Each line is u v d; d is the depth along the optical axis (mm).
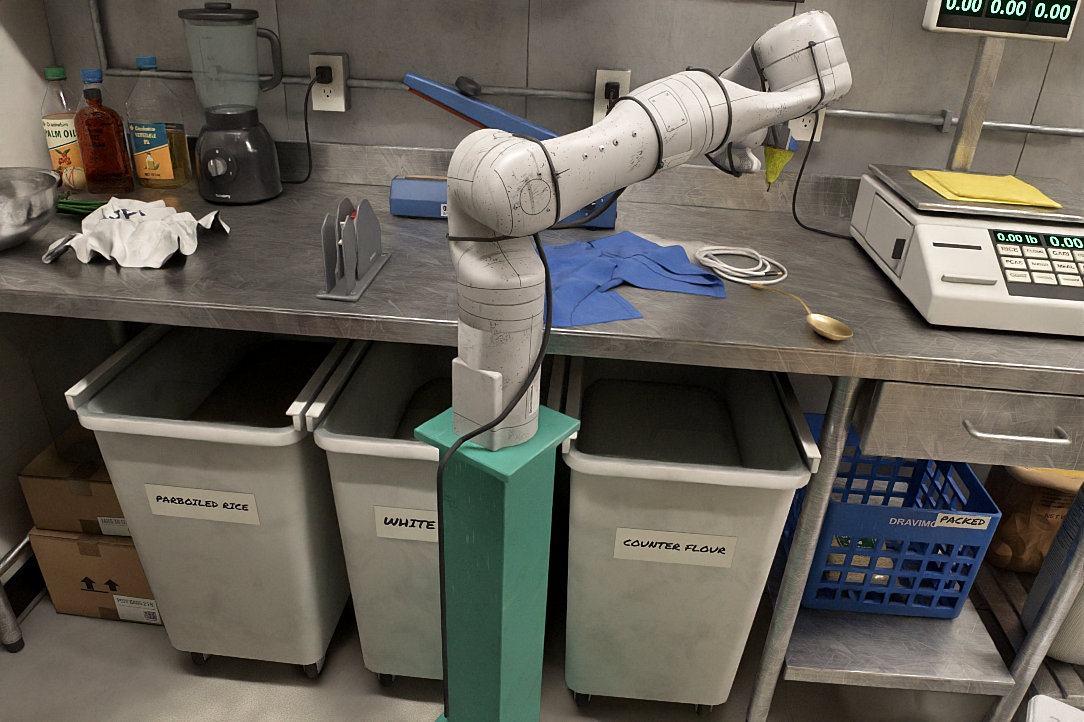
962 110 1416
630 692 1465
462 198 732
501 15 1561
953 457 1140
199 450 1247
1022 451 1126
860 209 1463
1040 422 1101
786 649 1408
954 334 1138
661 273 1290
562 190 718
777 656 1405
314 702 1542
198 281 1184
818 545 1461
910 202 1240
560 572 1914
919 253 1181
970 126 1412
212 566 1384
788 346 1074
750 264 1367
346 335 1120
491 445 830
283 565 1366
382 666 1486
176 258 1267
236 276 1208
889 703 1599
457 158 732
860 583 1498
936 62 1534
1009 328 1133
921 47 1524
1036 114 1563
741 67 975
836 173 1656
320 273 1235
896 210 1401
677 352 1090
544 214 720
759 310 1183
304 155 1694
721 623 1350
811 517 1252
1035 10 1301
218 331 1689
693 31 1546
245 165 1505
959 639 1481
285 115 1691
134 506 1325
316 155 1692
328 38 1608
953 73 1541
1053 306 1111
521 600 960
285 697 1548
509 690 1017
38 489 1550
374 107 1669
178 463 1265
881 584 1497
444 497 909
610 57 1583
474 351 792
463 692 1050
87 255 1219
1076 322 1119
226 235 1378
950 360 1062
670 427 1681
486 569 912
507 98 1638
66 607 1688
